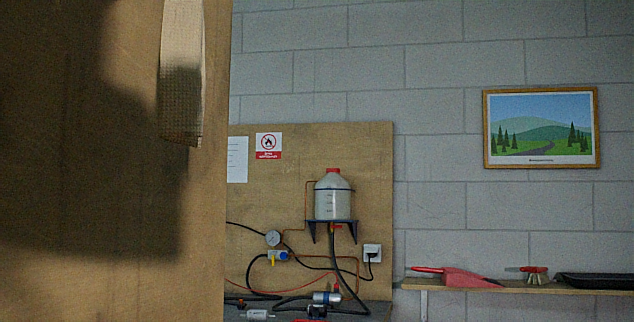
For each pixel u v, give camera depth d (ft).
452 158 7.260
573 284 6.174
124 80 1.403
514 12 7.259
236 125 7.928
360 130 7.509
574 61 7.023
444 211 7.217
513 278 6.937
